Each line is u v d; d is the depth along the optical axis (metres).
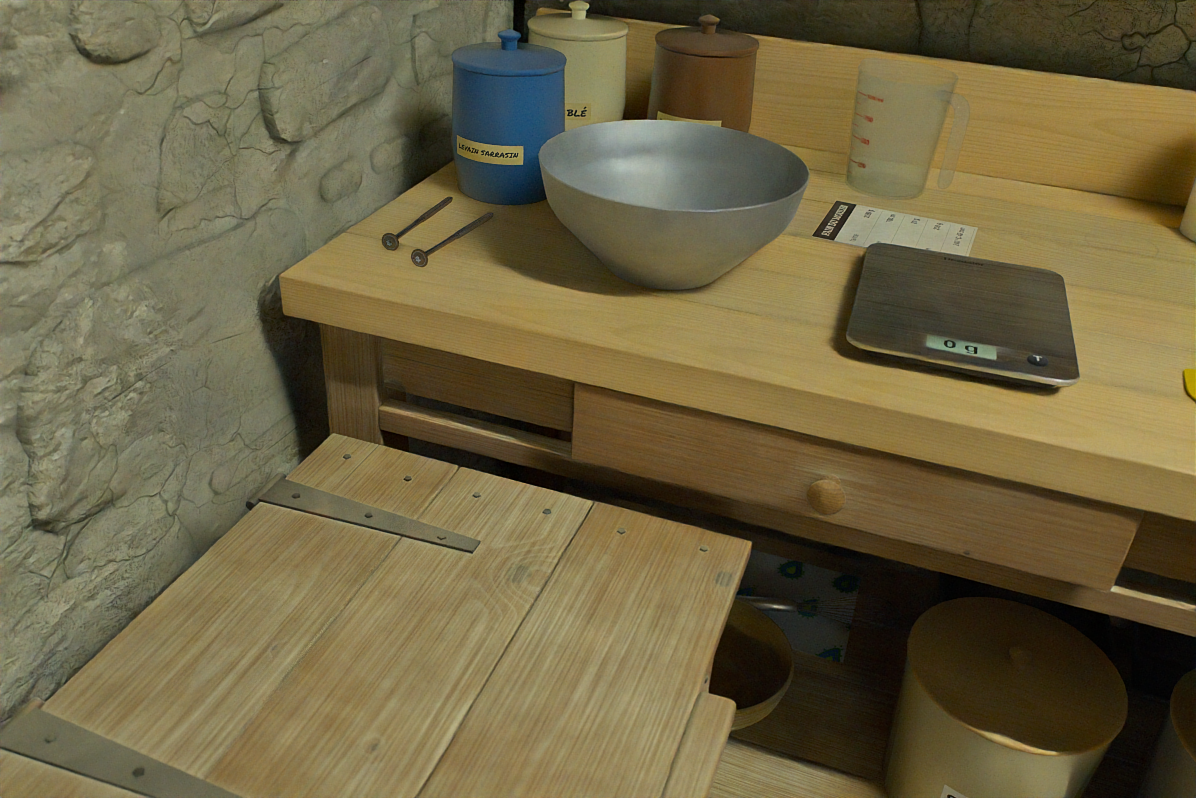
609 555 0.907
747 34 1.424
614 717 0.754
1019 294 1.027
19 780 0.684
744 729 1.441
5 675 0.866
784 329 0.987
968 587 1.644
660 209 0.921
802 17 1.408
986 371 0.899
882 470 0.913
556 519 0.947
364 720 0.741
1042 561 0.902
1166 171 1.317
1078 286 1.107
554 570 0.888
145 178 0.899
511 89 1.144
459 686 0.773
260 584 0.854
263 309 1.094
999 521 0.898
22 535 0.856
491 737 0.733
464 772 0.707
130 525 0.978
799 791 1.358
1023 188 1.363
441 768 0.709
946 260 1.091
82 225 0.835
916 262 1.082
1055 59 1.331
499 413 1.081
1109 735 1.169
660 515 1.841
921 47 1.387
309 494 0.954
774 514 1.006
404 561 0.888
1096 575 0.891
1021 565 0.911
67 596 0.915
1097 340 1.000
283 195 1.095
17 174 0.764
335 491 0.965
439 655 0.798
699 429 0.957
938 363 0.922
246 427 1.121
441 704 0.757
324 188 1.155
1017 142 1.361
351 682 0.771
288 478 0.979
